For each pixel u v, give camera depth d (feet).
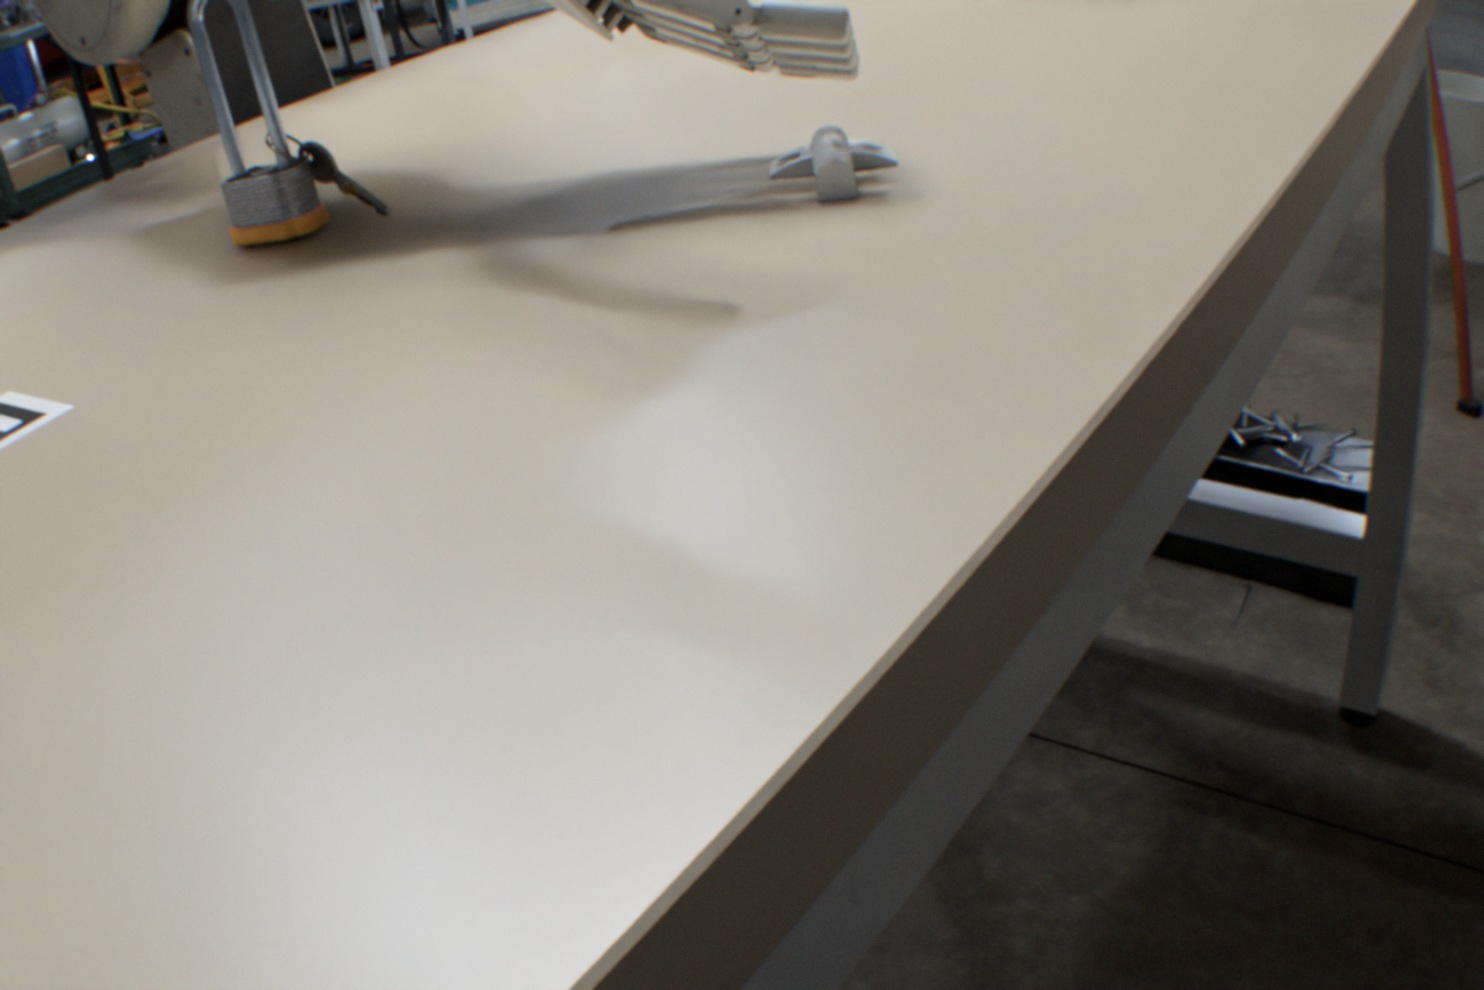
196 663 0.795
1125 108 1.485
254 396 1.182
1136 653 4.501
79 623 0.877
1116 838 3.795
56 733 0.763
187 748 0.719
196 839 0.648
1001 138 1.436
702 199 1.423
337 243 1.604
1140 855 3.712
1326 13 2.007
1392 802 3.581
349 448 1.025
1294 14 2.001
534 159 1.774
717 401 0.952
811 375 0.958
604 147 1.750
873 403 0.897
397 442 1.014
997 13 2.230
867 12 2.439
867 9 2.476
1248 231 1.063
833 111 1.691
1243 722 4.066
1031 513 0.757
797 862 0.628
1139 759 4.052
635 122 1.858
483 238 1.467
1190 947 3.377
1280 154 1.245
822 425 0.884
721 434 0.904
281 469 1.021
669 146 1.679
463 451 0.972
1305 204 1.252
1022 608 0.780
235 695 0.754
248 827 0.647
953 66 1.840
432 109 2.348
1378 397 3.286
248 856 0.628
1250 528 3.837
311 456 1.029
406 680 0.729
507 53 2.826
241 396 1.191
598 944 0.533
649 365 1.037
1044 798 4.016
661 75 2.170
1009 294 1.020
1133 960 3.398
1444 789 3.550
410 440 1.011
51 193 15.458
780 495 0.814
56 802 0.701
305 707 0.728
